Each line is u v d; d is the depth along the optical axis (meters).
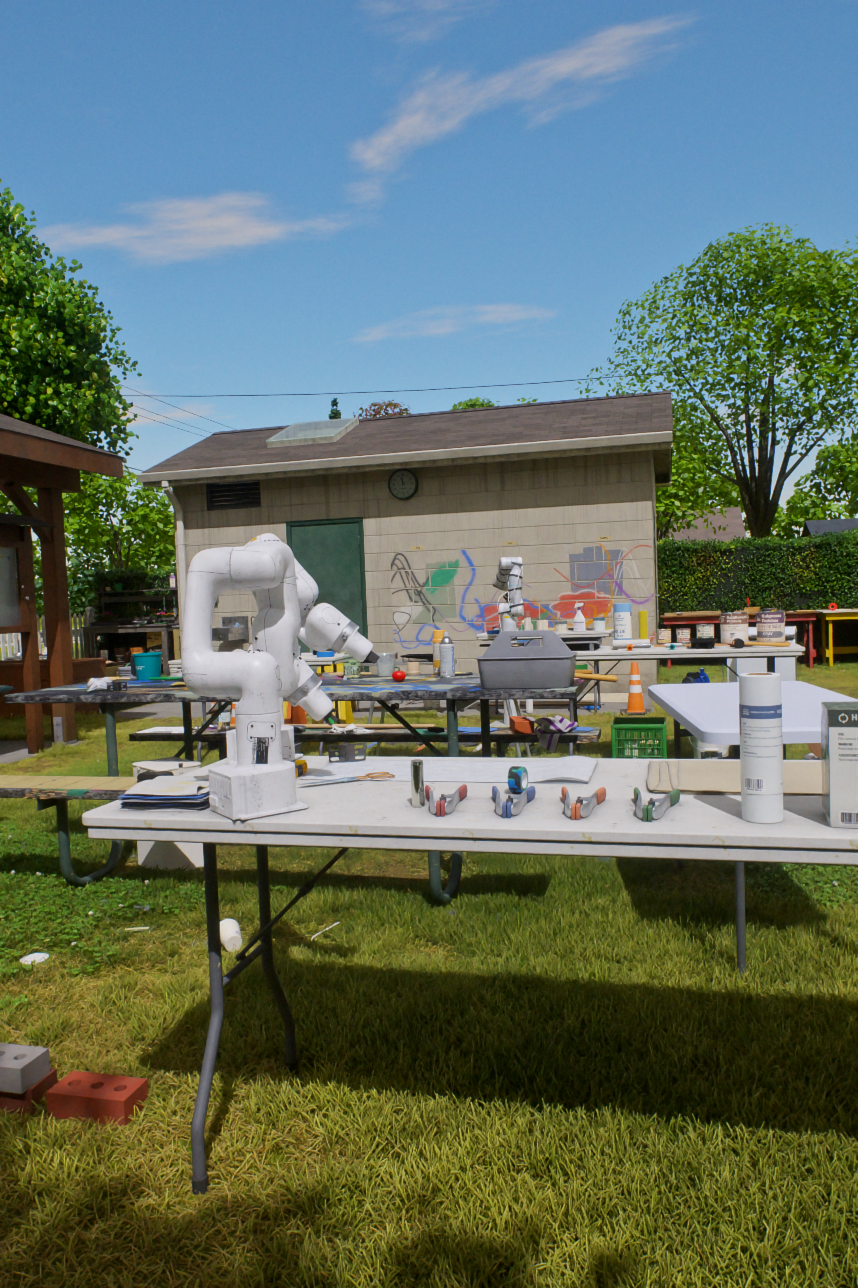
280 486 10.486
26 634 6.980
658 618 12.389
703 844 1.360
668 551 12.594
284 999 2.074
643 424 9.479
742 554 12.351
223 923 2.947
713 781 1.661
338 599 10.407
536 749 6.246
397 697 3.430
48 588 7.381
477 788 1.732
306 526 10.452
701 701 3.012
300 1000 2.458
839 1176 1.631
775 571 12.241
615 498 9.549
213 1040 1.766
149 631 13.983
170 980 2.571
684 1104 1.870
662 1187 1.598
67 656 7.466
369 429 11.172
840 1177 1.599
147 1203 1.652
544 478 9.723
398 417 11.589
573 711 5.716
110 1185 1.735
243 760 1.593
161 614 14.214
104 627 14.154
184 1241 1.548
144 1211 1.664
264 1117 1.909
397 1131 1.815
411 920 3.027
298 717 7.213
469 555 9.977
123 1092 1.969
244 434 11.980
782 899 3.079
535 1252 1.452
